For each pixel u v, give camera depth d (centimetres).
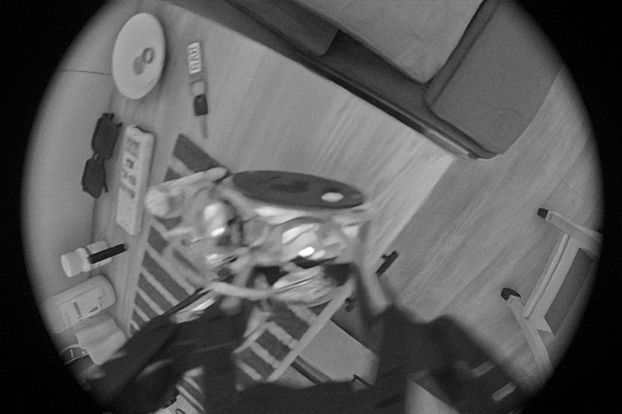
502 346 96.7
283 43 62.0
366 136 23.0
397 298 109.9
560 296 64.2
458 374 8.6
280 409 5.9
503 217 87.4
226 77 26.9
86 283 44.0
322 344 102.8
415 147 21.7
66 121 31.1
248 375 36.5
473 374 6.8
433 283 102.5
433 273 101.6
